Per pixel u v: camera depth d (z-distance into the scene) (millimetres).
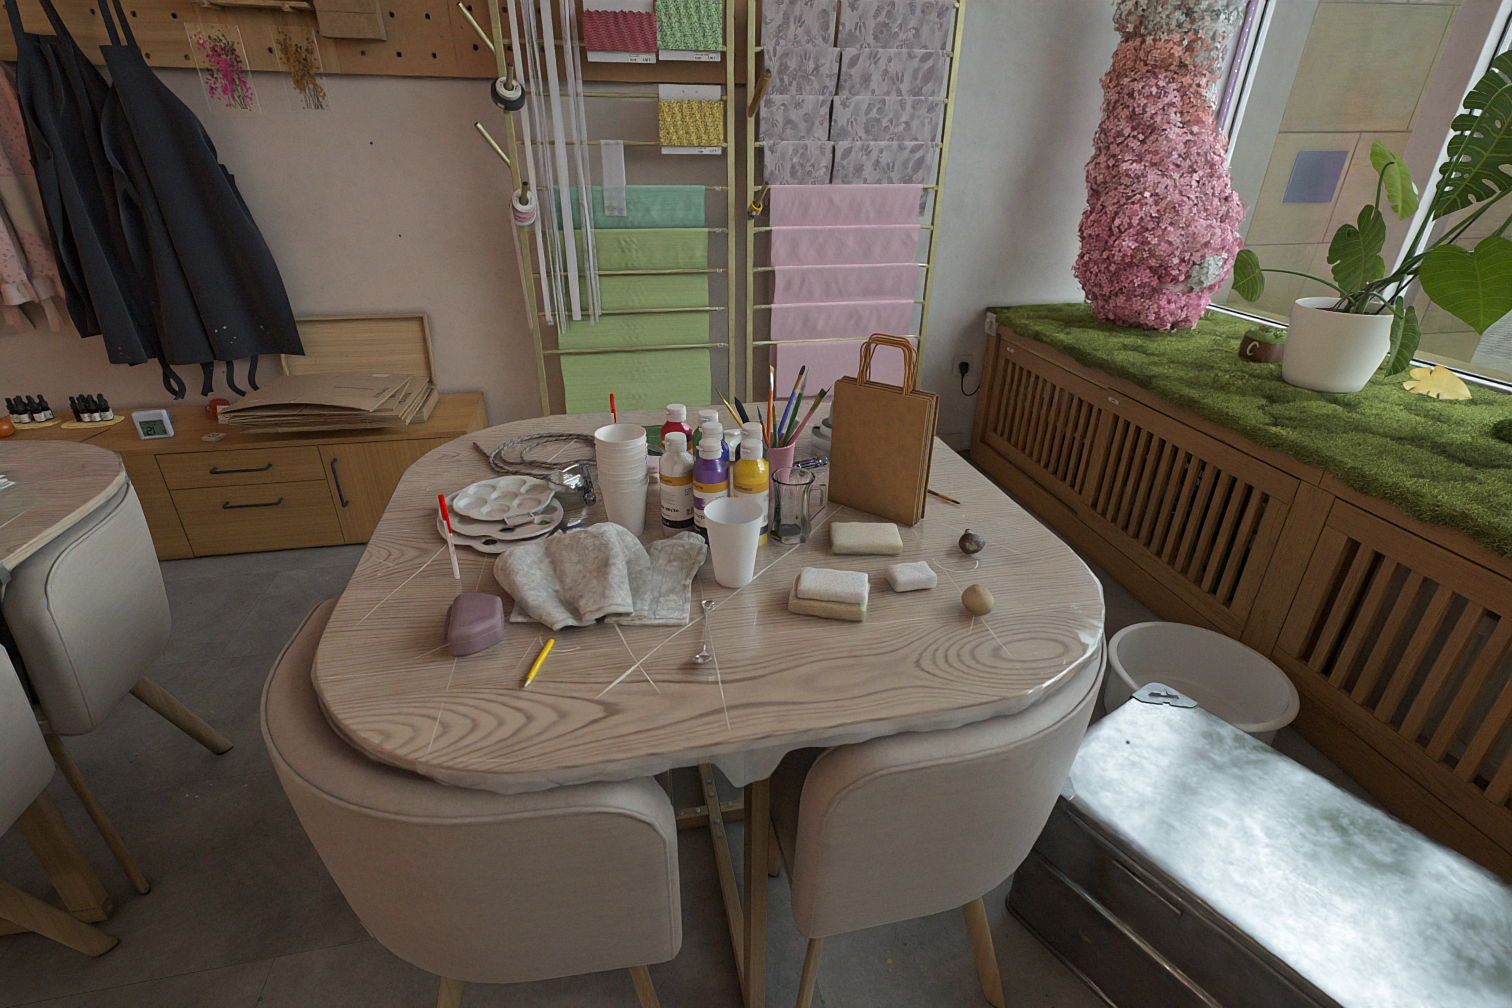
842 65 2506
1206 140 2495
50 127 2173
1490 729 1416
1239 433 1889
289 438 2423
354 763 770
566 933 826
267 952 1321
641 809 754
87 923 1371
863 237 2775
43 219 2318
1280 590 1828
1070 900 1261
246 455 2400
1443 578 1469
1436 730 1509
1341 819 1170
